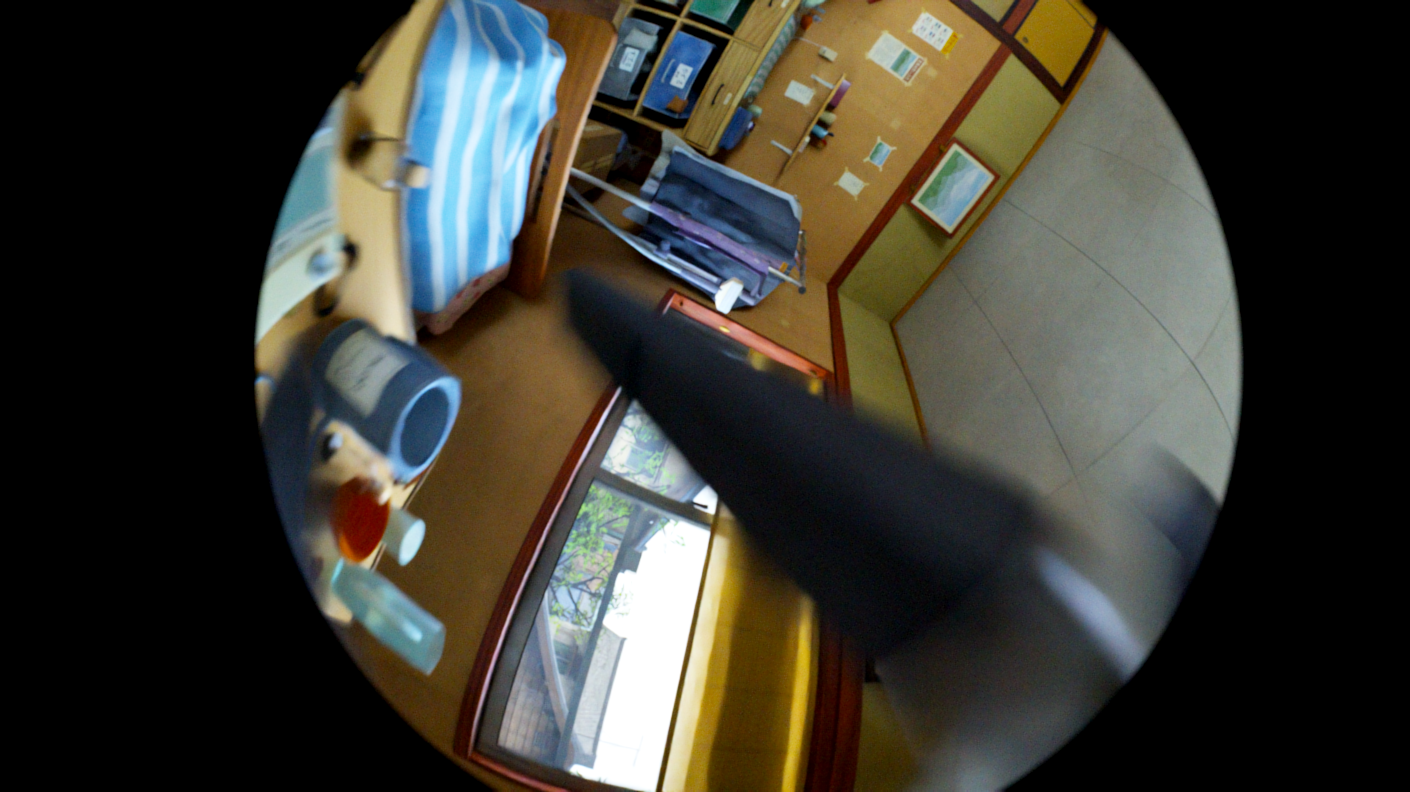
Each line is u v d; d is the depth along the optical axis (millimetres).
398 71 125
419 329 768
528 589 665
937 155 1847
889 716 718
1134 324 864
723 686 676
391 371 217
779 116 1883
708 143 1594
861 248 2317
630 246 1692
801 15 1333
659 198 1499
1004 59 1338
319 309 164
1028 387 1309
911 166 1943
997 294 1708
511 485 757
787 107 1842
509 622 576
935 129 1766
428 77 300
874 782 528
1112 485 771
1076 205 1275
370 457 303
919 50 1476
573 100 697
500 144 552
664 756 490
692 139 1588
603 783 394
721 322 1639
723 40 1422
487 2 357
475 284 800
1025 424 1251
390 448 203
